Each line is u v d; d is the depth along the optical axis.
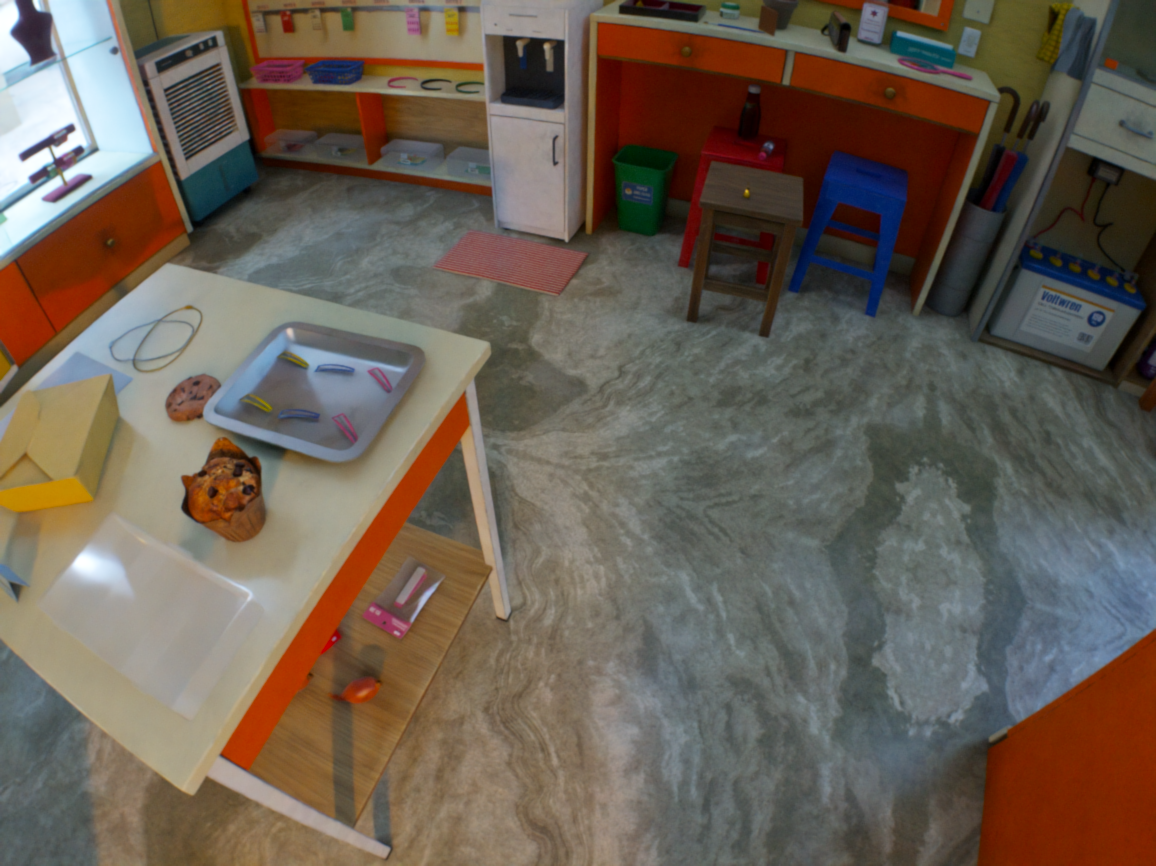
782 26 1.803
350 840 0.844
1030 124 1.779
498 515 1.565
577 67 1.968
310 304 0.896
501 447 1.715
